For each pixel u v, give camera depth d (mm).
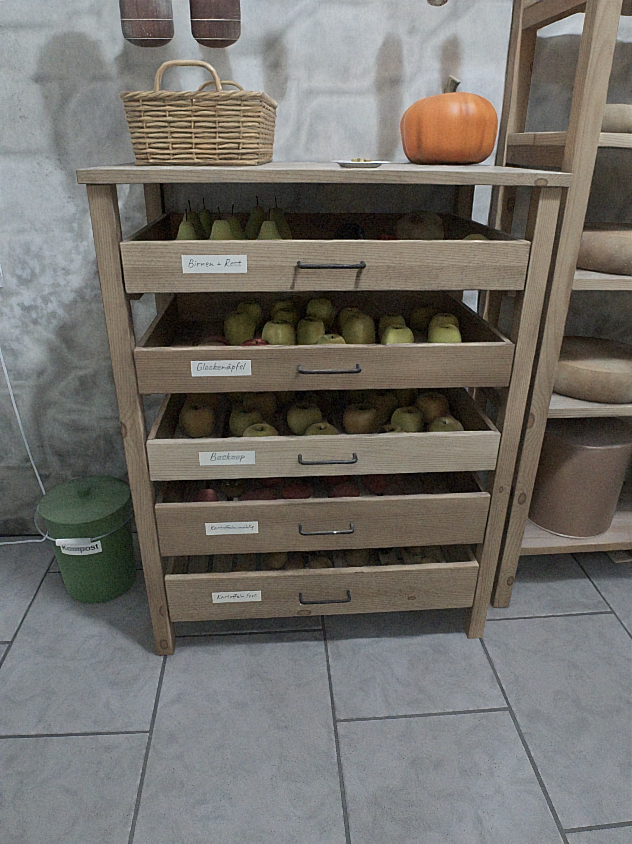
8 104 1294
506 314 1607
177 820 1032
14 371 1571
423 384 1120
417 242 1002
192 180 924
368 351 1082
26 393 1603
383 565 1444
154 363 1059
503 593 1508
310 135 1376
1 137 1324
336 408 1471
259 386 1095
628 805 1057
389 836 1011
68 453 1686
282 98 1340
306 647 1407
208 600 1310
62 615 1489
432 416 1371
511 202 1425
